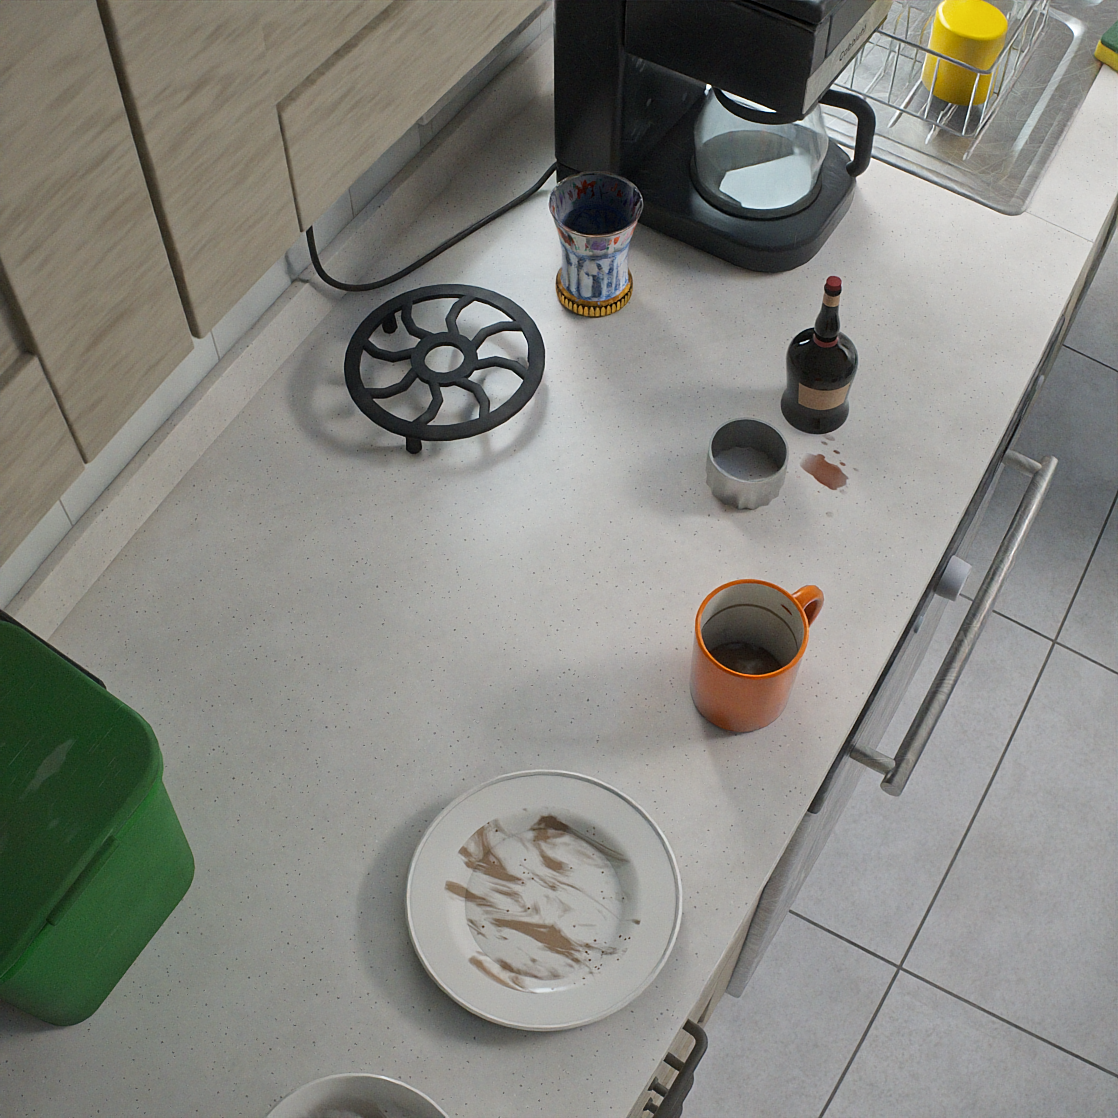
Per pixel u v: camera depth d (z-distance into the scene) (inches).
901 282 53.29
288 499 47.60
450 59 26.92
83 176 19.12
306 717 43.42
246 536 46.81
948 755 82.27
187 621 45.08
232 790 42.08
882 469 48.66
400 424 47.80
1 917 31.64
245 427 49.16
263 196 23.57
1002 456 54.71
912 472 48.62
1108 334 99.81
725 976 62.29
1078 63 61.14
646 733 43.37
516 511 47.48
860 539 47.15
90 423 22.09
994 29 55.16
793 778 42.66
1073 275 53.87
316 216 25.41
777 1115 71.23
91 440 22.32
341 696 43.82
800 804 42.22
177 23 19.28
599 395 50.07
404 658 44.56
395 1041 38.24
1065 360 98.32
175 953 39.33
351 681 44.10
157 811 35.60
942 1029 73.67
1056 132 58.24
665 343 51.38
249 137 22.35
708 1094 71.82
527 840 41.28
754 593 42.25
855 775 67.57
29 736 34.17
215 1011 38.48
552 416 49.56
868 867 78.62
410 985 39.12
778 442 47.84
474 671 44.37
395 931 39.94
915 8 61.85
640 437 49.15
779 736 43.38
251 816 41.66
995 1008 74.25
